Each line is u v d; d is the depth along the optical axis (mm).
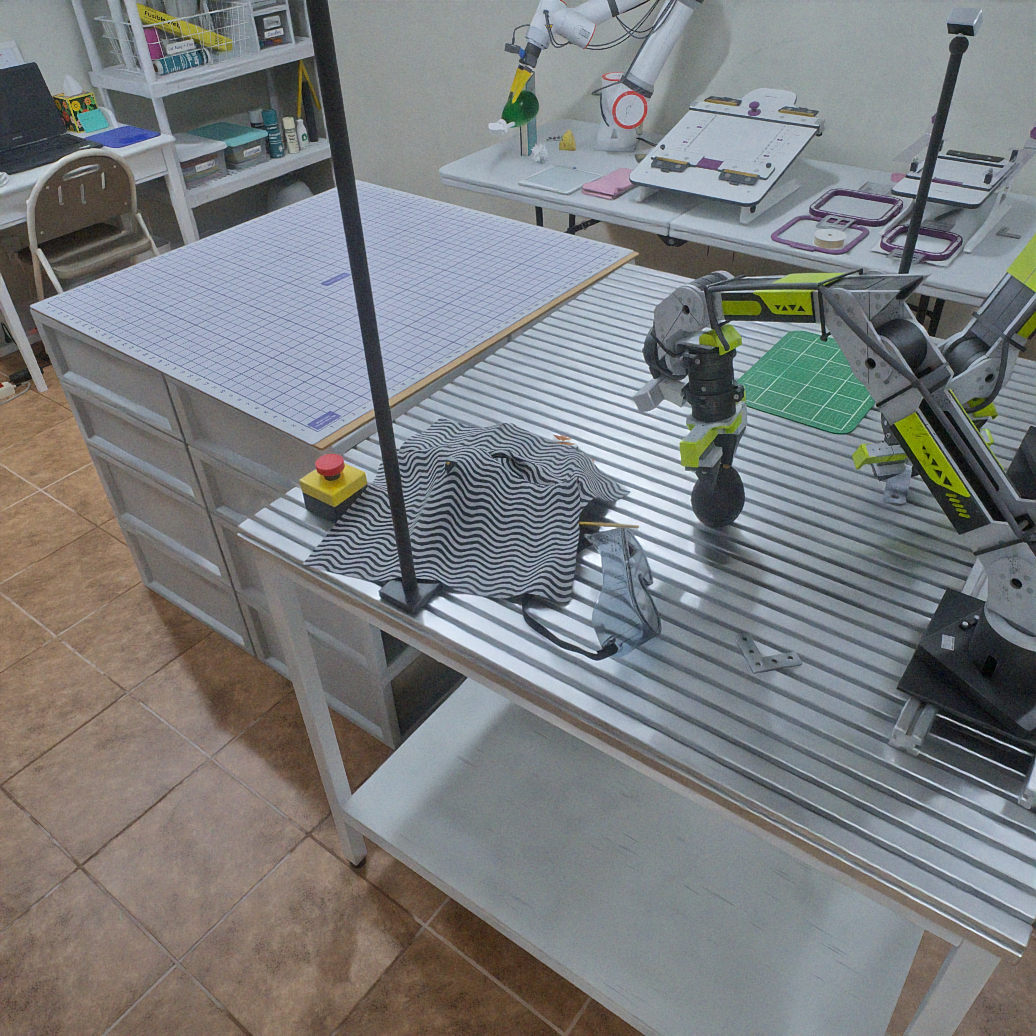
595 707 997
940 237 2371
